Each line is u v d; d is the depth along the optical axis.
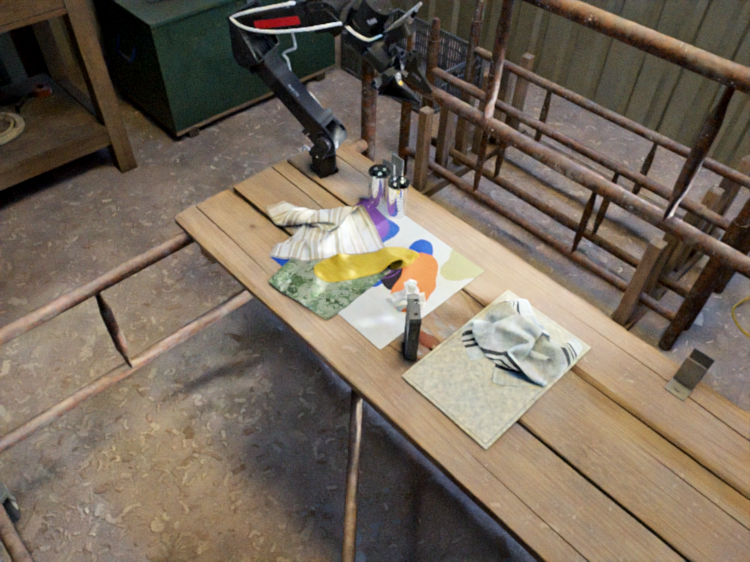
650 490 1.044
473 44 2.461
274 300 1.299
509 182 2.383
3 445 1.419
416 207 1.510
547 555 0.968
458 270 1.370
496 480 1.047
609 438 1.107
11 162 2.242
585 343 1.247
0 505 1.404
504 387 1.166
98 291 1.358
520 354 1.187
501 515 1.008
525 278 1.362
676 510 1.022
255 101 2.882
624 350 1.239
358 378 1.176
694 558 0.971
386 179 1.447
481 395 1.152
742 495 1.051
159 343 1.616
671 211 1.158
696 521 1.011
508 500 1.025
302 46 2.896
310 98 1.476
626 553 0.973
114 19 2.545
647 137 2.118
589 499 1.030
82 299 1.339
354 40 1.271
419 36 3.219
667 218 1.170
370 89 1.616
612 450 1.091
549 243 2.186
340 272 1.341
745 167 2.102
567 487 1.043
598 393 1.169
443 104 1.442
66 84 2.634
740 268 1.107
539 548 0.974
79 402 1.507
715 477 1.063
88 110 2.516
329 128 1.490
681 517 1.014
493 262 1.393
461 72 3.140
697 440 1.109
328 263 1.362
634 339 1.258
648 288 2.046
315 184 1.558
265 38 1.437
